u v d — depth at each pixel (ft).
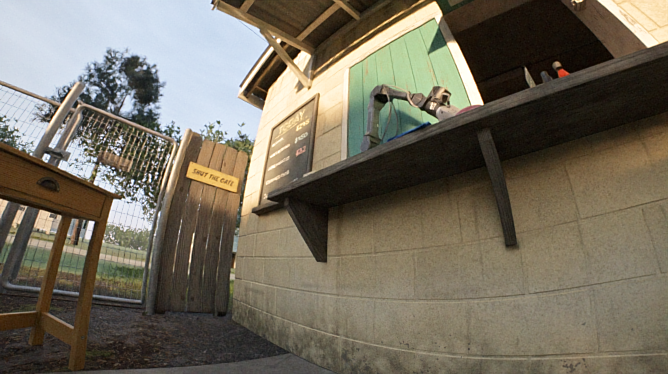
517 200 2.171
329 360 3.118
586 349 1.227
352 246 3.565
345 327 3.154
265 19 5.342
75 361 1.307
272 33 5.559
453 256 2.492
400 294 2.776
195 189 6.184
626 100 1.170
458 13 3.678
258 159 7.291
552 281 1.676
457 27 3.994
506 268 2.042
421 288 2.621
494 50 6.054
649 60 0.805
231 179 7.209
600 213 1.512
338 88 5.259
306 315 3.767
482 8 3.467
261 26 5.216
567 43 5.066
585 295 1.409
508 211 1.891
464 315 2.168
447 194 2.797
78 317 1.509
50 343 1.484
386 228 3.253
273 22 5.519
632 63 0.887
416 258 2.806
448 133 1.936
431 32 3.818
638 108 1.210
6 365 0.882
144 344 2.531
